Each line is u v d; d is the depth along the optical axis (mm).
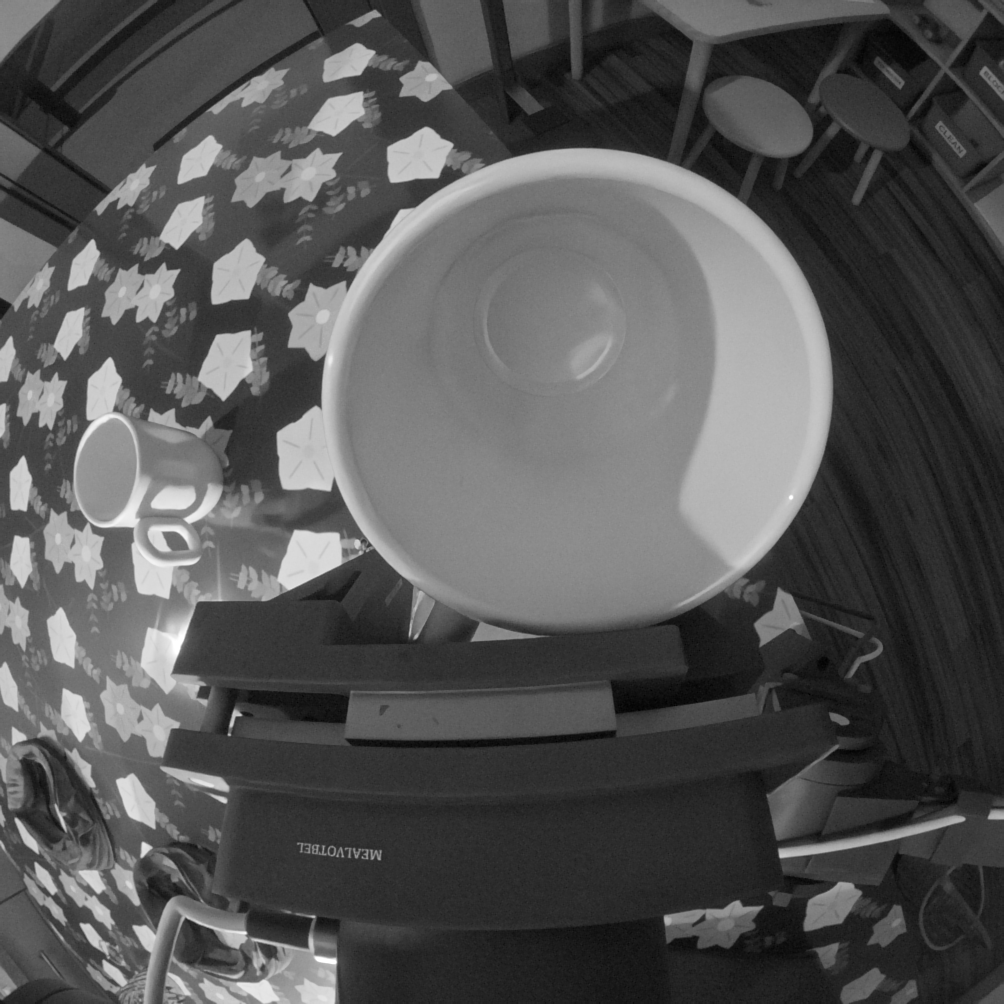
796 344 71
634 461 139
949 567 983
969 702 944
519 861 54
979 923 546
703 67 733
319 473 390
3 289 792
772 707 259
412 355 120
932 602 985
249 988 374
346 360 70
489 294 168
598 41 1124
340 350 69
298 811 59
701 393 123
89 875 410
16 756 384
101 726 410
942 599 981
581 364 179
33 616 431
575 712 68
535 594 100
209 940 373
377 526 84
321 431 392
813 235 1073
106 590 415
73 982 412
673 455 126
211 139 436
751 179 942
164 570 405
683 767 57
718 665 93
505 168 57
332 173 409
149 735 401
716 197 57
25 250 762
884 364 1035
